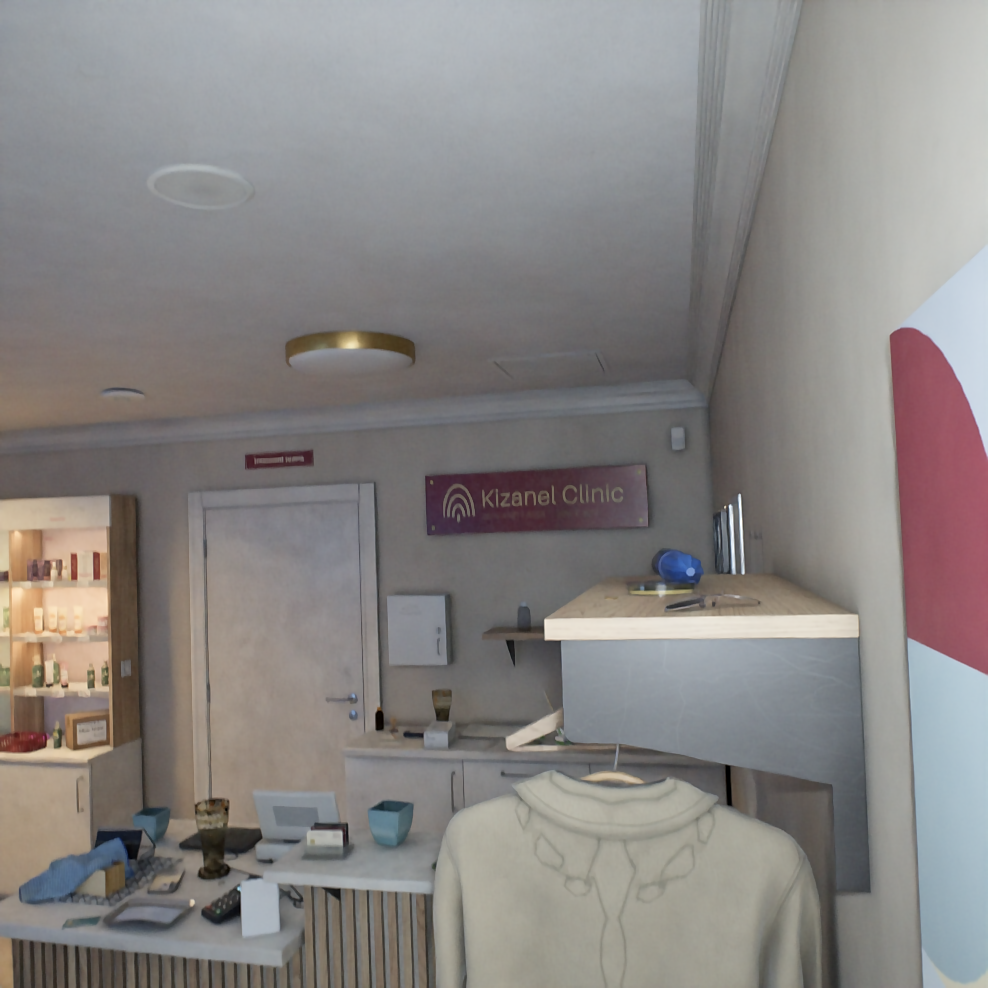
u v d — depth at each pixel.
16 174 1.494
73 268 2.013
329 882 1.828
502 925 1.059
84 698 4.589
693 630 0.803
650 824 1.011
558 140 1.449
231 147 1.429
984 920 0.397
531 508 4.042
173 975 2.078
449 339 2.898
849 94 0.701
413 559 4.209
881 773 0.703
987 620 0.380
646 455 3.962
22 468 4.777
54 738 4.308
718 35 1.109
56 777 4.141
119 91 1.235
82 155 1.433
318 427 4.339
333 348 2.725
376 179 1.582
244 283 2.187
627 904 1.024
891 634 0.651
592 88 1.280
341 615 4.282
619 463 3.990
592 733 0.829
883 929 0.715
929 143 0.498
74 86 1.216
